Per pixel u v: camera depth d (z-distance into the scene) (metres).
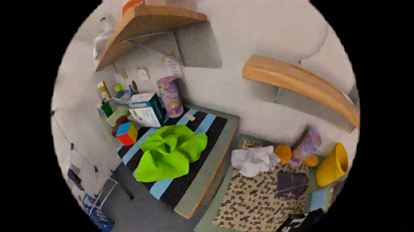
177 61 0.326
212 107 0.451
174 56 0.333
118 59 0.517
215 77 0.337
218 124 0.382
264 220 0.164
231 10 0.147
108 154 0.895
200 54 0.295
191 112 0.447
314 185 0.174
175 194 0.203
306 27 0.075
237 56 0.250
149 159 0.245
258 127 0.398
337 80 0.086
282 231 0.080
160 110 0.385
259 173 0.307
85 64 0.391
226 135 0.341
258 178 0.293
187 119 0.416
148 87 0.601
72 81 0.286
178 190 0.212
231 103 0.386
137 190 0.825
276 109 0.302
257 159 0.300
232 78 0.311
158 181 0.229
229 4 0.133
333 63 0.072
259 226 0.151
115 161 1.003
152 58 0.397
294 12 0.064
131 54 0.426
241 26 0.176
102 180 0.724
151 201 0.750
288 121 0.301
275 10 0.094
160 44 0.317
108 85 0.781
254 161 0.311
